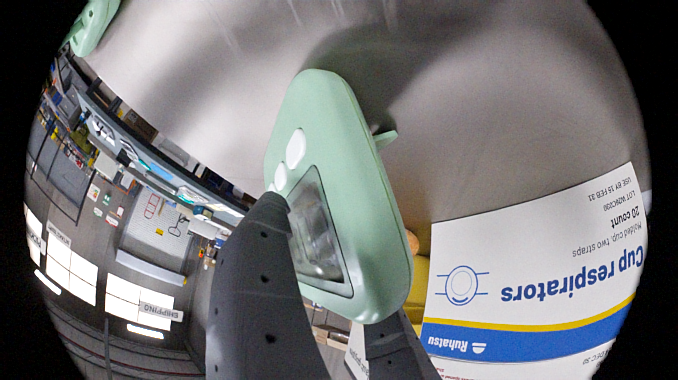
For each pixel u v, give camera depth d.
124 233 3.426
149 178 0.938
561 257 0.059
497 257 0.102
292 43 0.050
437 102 0.060
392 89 0.061
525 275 0.078
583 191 0.053
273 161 0.085
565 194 0.068
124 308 2.748
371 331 0.056
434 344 0.107
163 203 4.731
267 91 0.071
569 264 0.051
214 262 5.270
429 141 0.079
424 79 0.054
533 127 0.050
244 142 0.107
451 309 0.113
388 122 0.076
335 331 2.412
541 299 0.060
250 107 0.080
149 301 3.785
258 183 0.159
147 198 4.360
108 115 0.417
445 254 0.140
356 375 0.239
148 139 1.155
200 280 5.618
